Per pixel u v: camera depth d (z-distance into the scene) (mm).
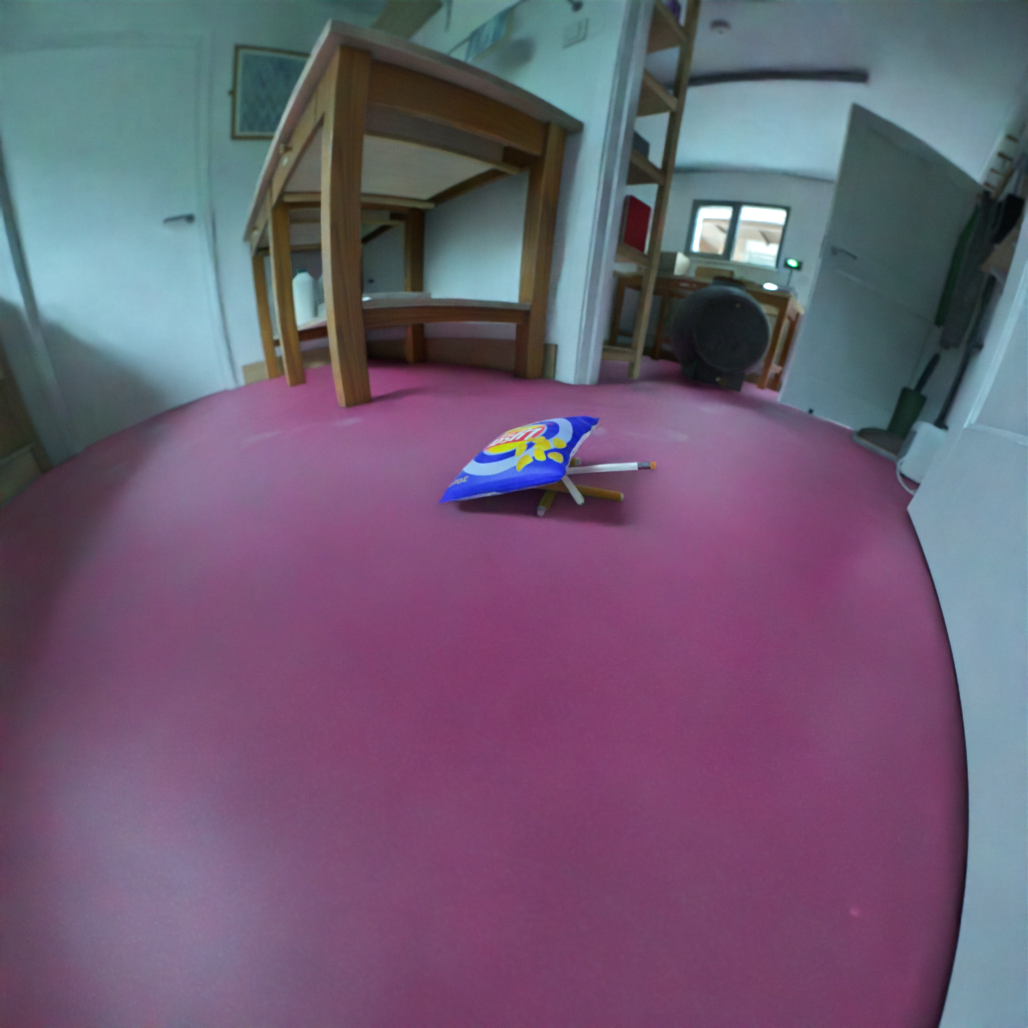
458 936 94
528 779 147
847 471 719
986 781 122
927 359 1340
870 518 481
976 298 628
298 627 189
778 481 514
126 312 543
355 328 537
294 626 189
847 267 1142
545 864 120
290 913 82
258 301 1003
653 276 1029
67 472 445
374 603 214
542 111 383
